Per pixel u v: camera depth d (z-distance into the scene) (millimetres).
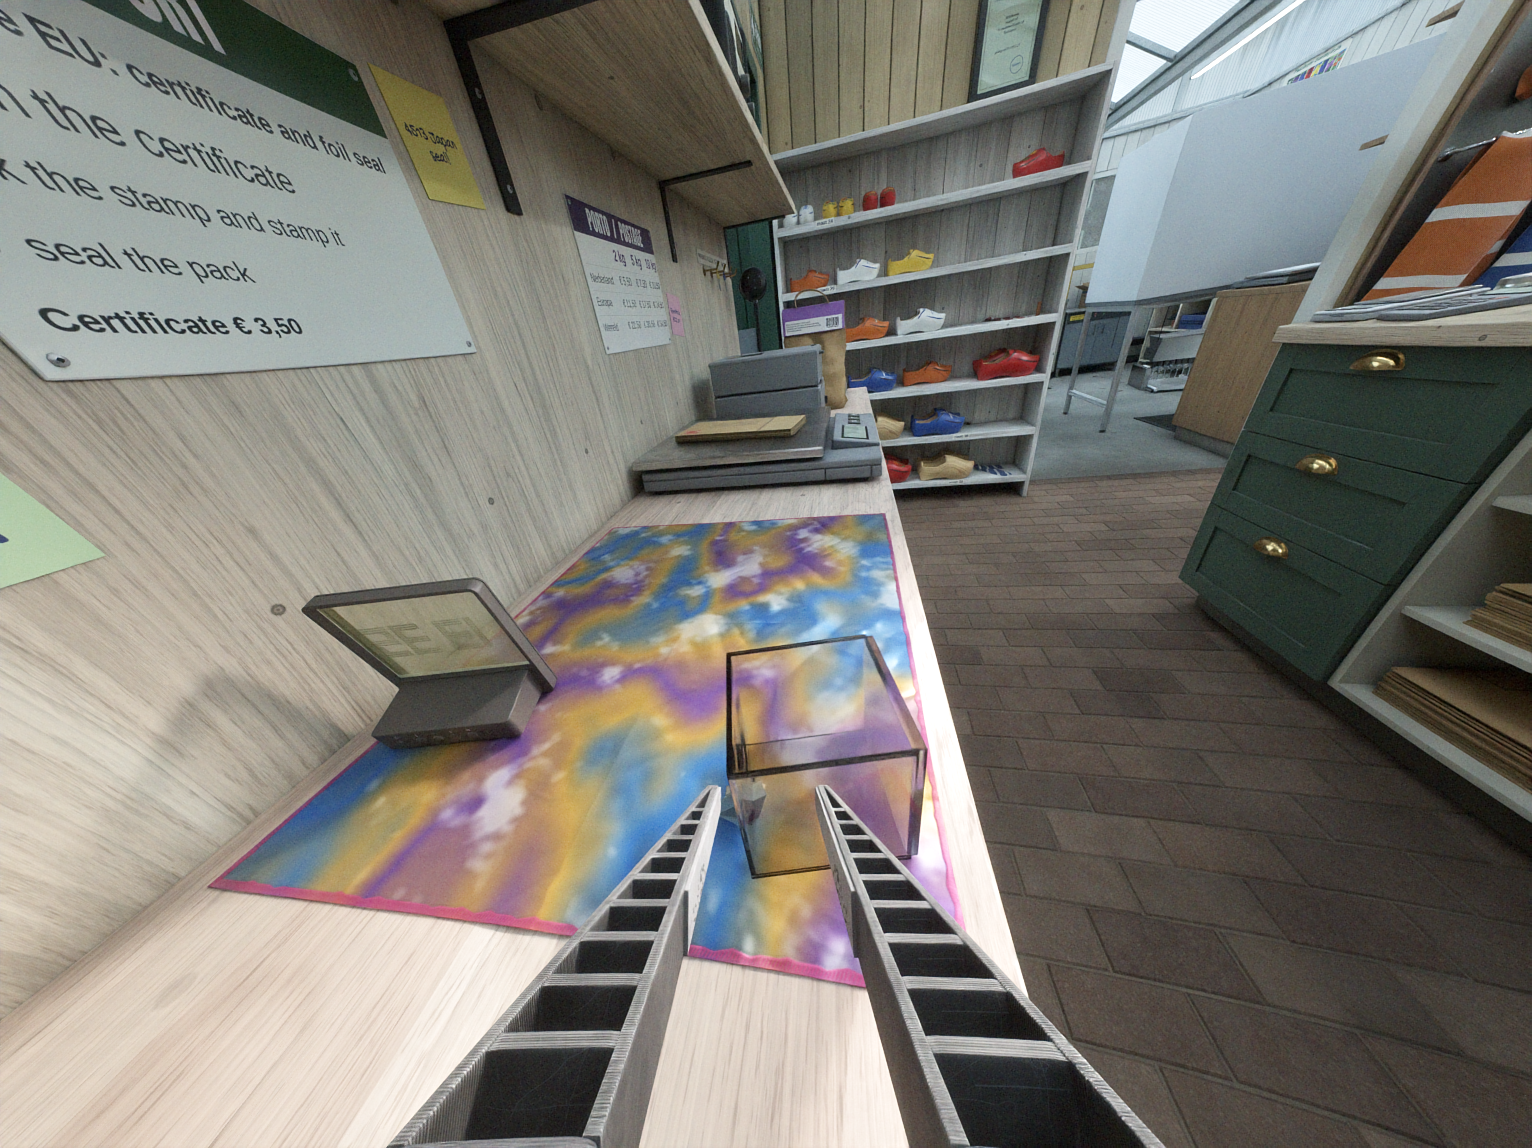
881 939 80
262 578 287
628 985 71
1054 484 2864
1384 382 1083
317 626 314
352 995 196
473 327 447
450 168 429
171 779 253
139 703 243
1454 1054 756
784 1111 151
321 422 319
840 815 142
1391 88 2625
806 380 984
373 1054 179
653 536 597
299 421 307
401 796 280
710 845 135
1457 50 1939
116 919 239
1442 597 1049
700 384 1123
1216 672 1411
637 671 355
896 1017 68
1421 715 1079
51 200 227
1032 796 1134
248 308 285
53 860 223
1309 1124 703
